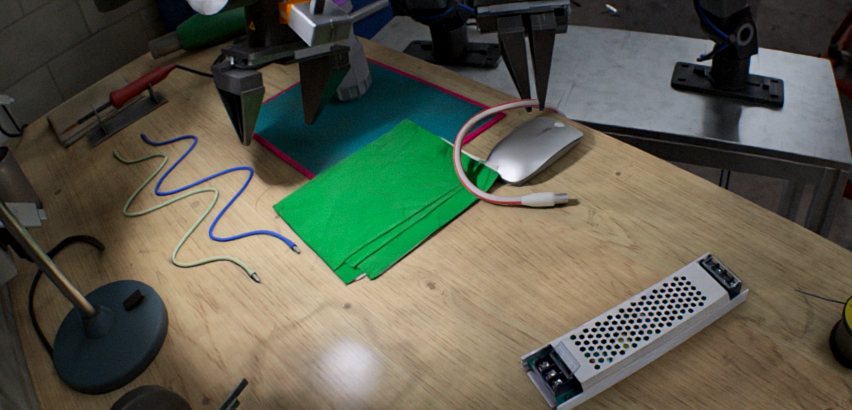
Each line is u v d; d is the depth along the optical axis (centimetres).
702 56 87.0
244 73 55.9
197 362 49.9
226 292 56.2
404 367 46.9
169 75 98.3
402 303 52.0
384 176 64.0
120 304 53.8
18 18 164.3
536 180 61.5
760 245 49.6
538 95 63.0
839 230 143.5
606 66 97.8
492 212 59.0
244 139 61.8
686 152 82.9
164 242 63.5
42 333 54.2
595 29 108.5
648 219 54.7
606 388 42.2
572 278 51.1
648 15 181.3
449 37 102.4
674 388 41.1
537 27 59.1
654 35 104.0
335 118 76.2
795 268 46.8
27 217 54.3
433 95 76.5
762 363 40.8
